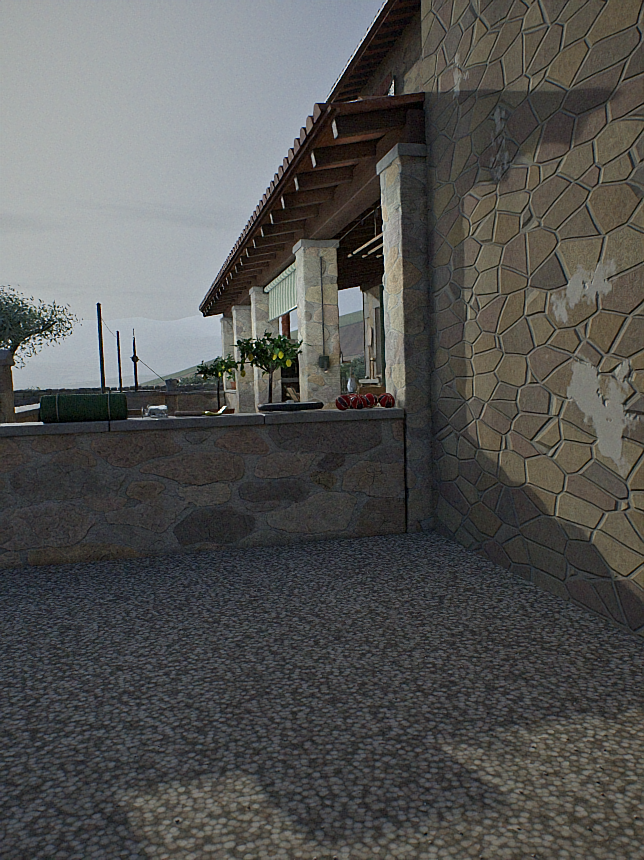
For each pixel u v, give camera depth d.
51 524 3.667
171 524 3.822
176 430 3.795
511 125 3.084
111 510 3.738
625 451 2.441
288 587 3.140
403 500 4.134
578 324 2.673
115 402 3.777
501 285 3.242
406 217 4.026
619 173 2.400
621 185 2.393
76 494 3.689
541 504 2.996
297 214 6.157
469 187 3.512
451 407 3.857
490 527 3.471
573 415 2.734
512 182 3.100
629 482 2.428
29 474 3.628
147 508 3.781
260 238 7.194
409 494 4.146
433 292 4.023
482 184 3.376
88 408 3.741
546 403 2.919
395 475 4.107
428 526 4.188
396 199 4.074
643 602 2.388
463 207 3.590
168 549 3.829
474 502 3.634
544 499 2.971
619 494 2.484
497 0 3.150
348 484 4.041
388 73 13.173
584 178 2.592
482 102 3.335
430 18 3.876
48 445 3.641
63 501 3.682
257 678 2.191
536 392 2.991
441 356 3.957
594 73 2.505
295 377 14.833
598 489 2.602
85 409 3.738
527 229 2.997
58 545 3.682
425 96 3.997
